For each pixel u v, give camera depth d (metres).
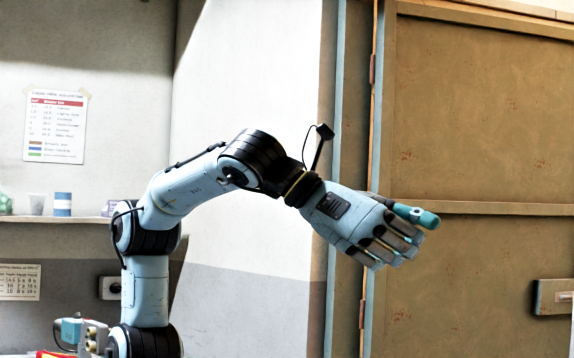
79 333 3.057
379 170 2.827
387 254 1.449
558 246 3.207
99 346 2.928
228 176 1.475
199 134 3.364
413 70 2.922
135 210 1.798
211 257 3.264
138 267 1.823
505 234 3.097
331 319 2.813
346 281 2.831
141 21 3.478
